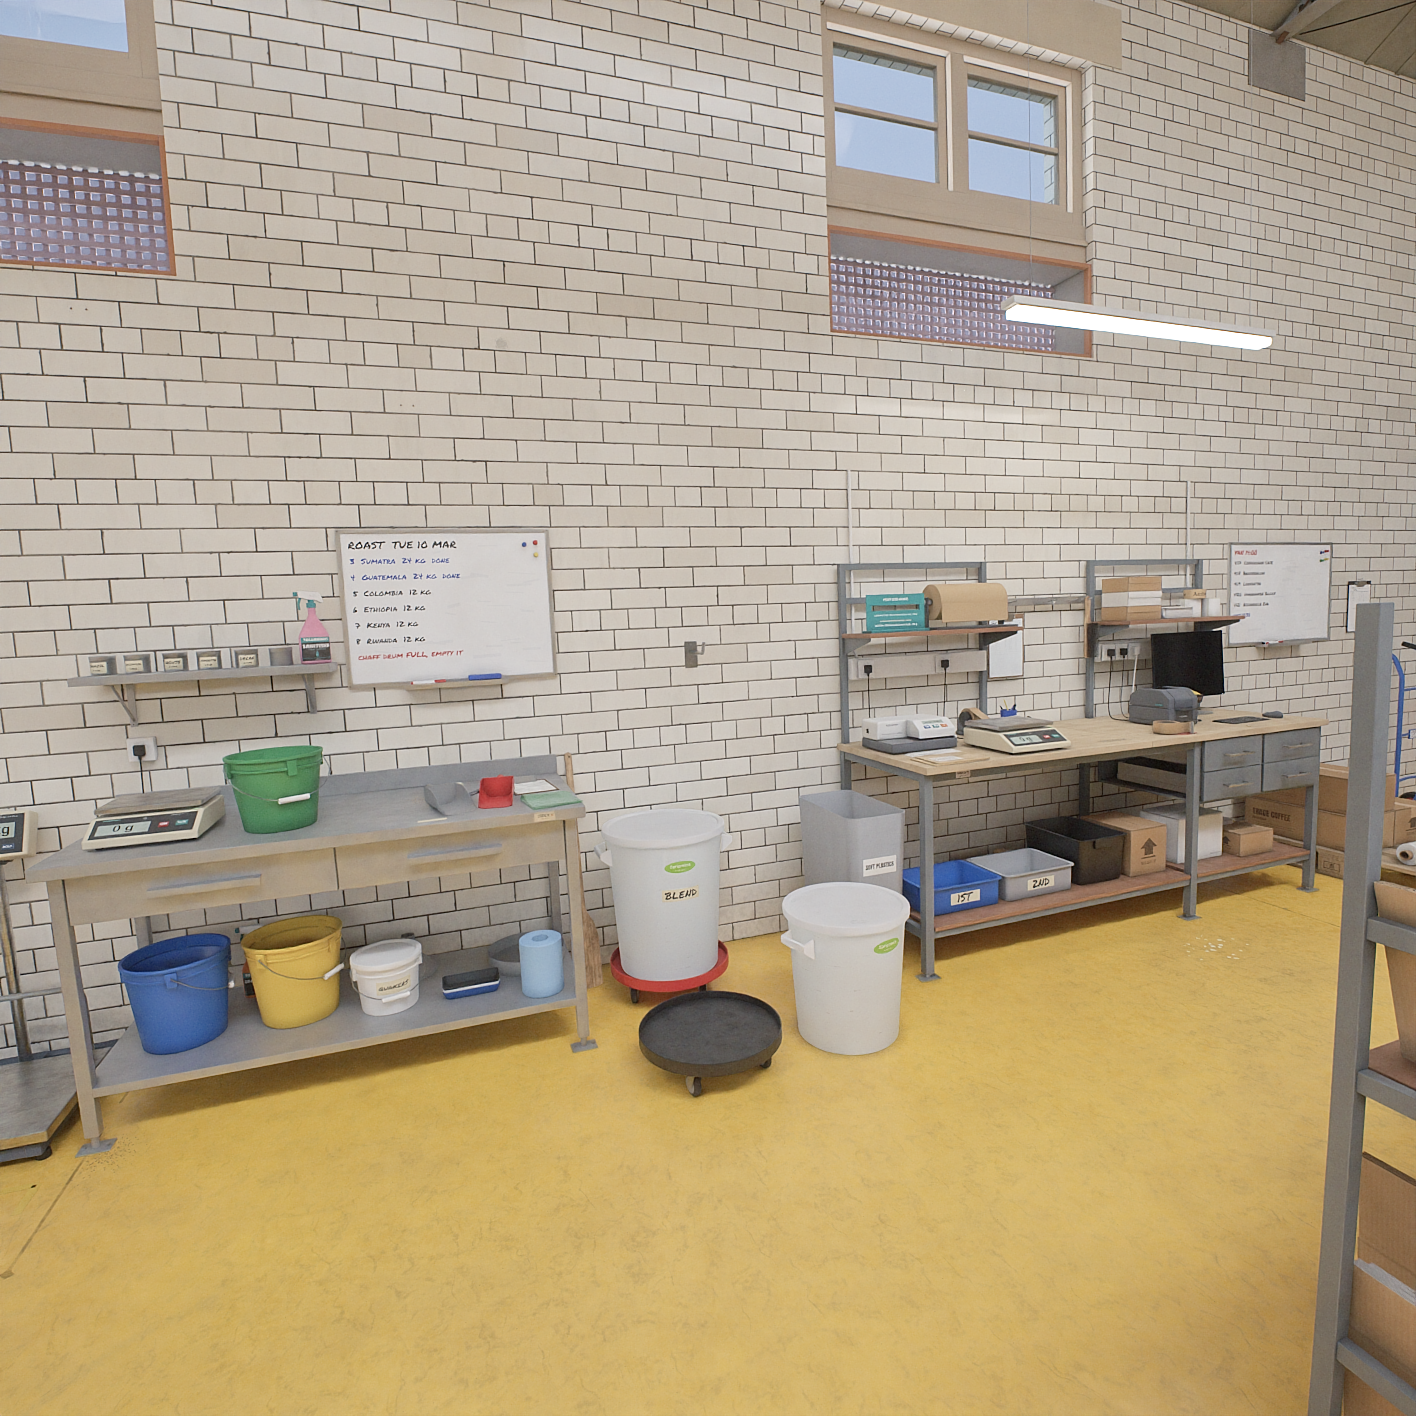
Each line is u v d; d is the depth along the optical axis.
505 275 3.086
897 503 3.764
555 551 3.245
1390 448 4.941
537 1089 2.538
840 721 3.762
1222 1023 2.744
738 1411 1.459
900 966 2.713
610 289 3.227
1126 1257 1.768
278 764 2.417
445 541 3.086
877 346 3.658
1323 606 4.830
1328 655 4.902
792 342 3.514
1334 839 4.138
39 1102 2.362
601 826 3.411
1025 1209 1.931
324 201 2.853
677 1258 1.830
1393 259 4.809
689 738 3.512
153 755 2.794
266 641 2.917
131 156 2.758
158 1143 2.320
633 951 3.034
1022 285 4.197
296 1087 2.596
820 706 3.719
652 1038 2.605
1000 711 3.986
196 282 2.742
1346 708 5.005
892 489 3.749
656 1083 2.546
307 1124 2.393
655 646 3.423
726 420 3.443
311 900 3.045
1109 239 4.055
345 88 2.842
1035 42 3.802
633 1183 2.087
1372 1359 1.053
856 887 2.963
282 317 2.842
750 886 3.677
